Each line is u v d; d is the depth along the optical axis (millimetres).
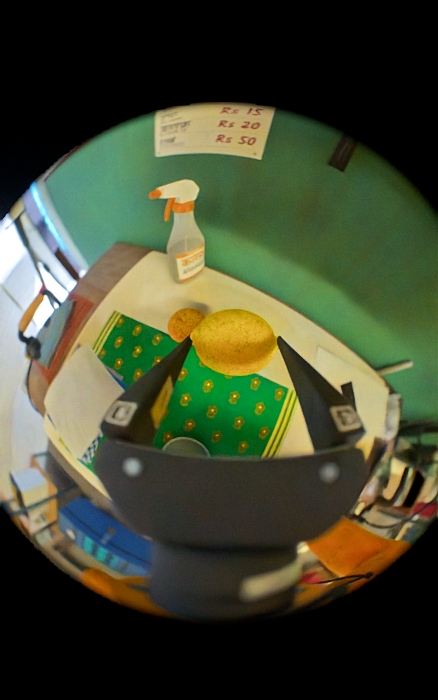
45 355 253
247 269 370
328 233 182
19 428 723
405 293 156
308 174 96
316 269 268
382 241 120
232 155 103
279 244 262
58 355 292
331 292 295
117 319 305
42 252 607
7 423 601
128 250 397
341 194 99
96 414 239
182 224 200
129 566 309
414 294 138
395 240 97
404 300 169
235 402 290
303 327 346
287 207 177
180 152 99
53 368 283
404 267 120
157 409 93
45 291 201
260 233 257
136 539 617
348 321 331
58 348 293
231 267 388
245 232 269
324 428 68
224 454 265
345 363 334
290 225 209
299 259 270
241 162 115
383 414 314
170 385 116
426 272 81
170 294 331
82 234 409
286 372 314
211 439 270
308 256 252
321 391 83
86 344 279
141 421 74
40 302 197
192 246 249
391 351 294
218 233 298
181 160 122
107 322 301
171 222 302
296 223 199
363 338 340
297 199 152
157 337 304
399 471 382
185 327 278
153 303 322
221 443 270
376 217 92
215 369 172
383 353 323
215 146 84
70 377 247
